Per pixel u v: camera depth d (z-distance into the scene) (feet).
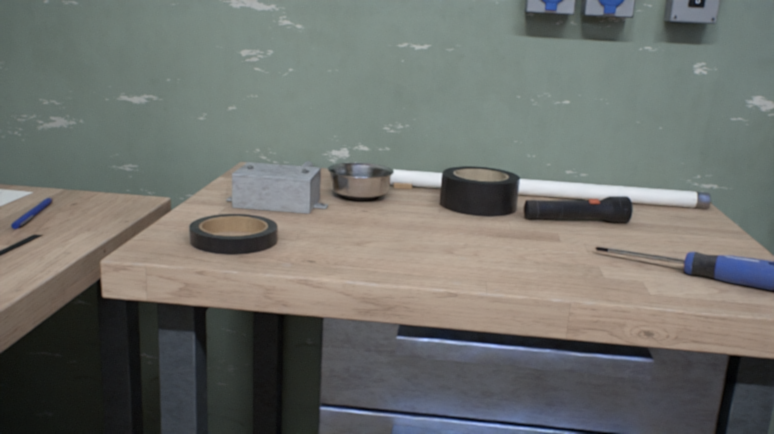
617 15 3.919
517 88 4.235
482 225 3.459
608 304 2.625
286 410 4.945
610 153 4.282
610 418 2.880
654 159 4.267
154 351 4.923
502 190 3.588
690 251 3.250
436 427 2.966
